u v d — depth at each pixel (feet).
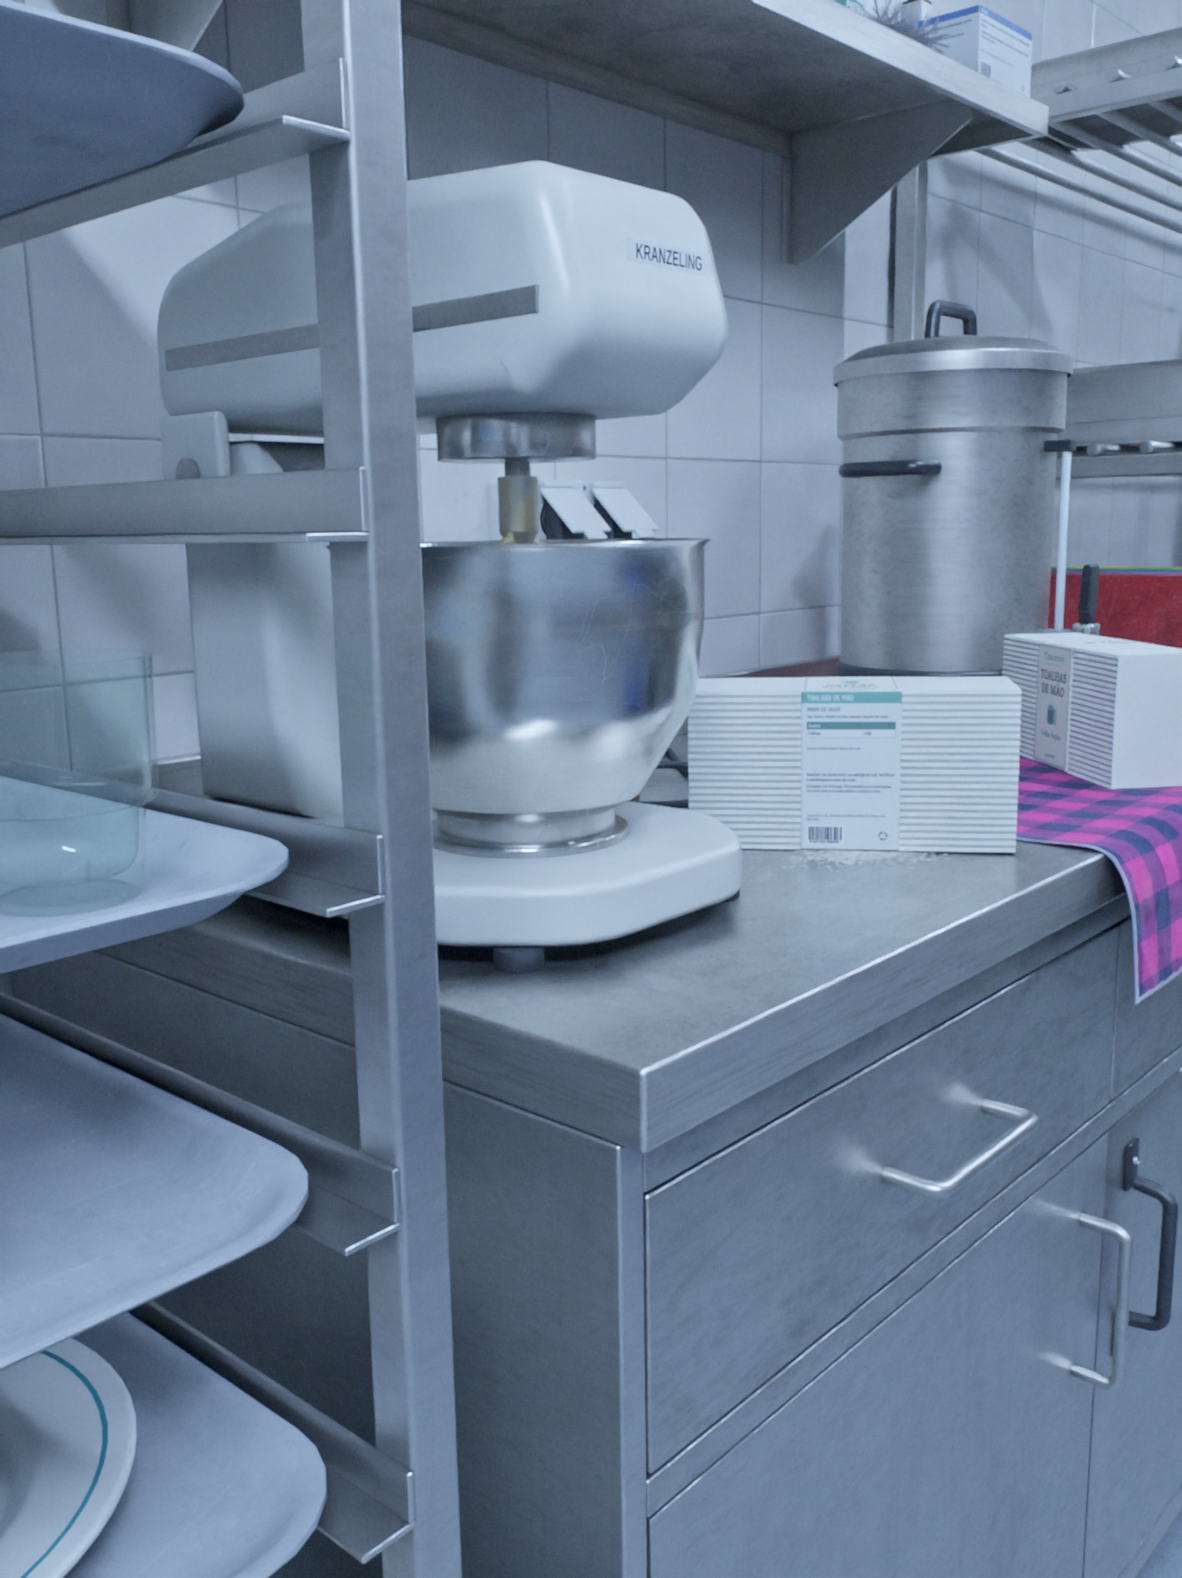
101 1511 1.732
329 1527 1.810
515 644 2.382
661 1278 2.151
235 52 3.516
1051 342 7.190
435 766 2.534
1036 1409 3.409
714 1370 2.294
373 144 1.518
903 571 4.789
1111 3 7.261
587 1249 2.110
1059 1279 3.425
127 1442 1.862
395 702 1.633
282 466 2.950
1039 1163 3.244
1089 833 3.361
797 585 5.692
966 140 5.246
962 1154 2.920
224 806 1.845
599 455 4.710
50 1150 1.957
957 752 3.168
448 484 4.216
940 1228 2.881
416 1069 1.727
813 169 5.257
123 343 3.381
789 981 2.347
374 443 1.566
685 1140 2.156
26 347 3.205
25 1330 1.515
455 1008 2.245
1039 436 4.713
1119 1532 4.015
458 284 2.370
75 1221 1.754
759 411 5.361
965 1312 3.025
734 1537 2.404
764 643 5.563
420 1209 1.760
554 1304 2.181
